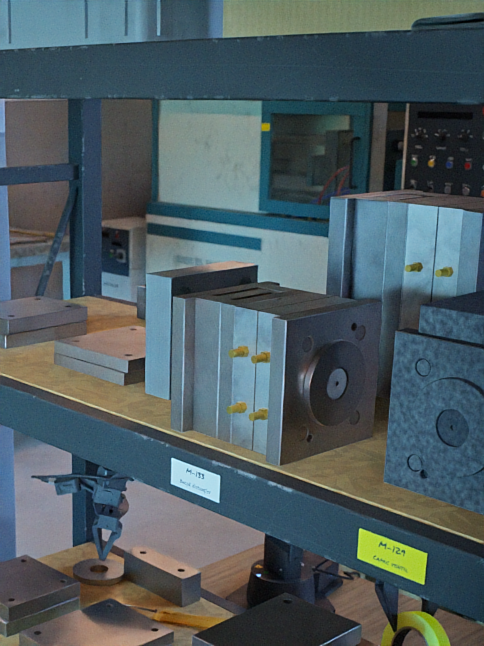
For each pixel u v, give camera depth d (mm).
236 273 1419
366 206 1359
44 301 1806
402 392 1066
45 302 1798
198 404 1261
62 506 3965
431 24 958
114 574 2052
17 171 1937
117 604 1866
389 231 1338
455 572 955
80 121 1984
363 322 1184
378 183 4589
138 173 6270
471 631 2116
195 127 5319
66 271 4440
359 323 1180
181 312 1232
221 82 1065
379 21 1138
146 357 1419
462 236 1238
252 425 1198
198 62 1084
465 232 1234
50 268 2034
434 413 1031
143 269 5837
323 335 1149
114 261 5883
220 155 5223
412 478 1076
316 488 1096
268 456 1166
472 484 1021
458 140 4064
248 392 1193
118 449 1311
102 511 2036
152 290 1384
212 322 1217
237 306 1182
